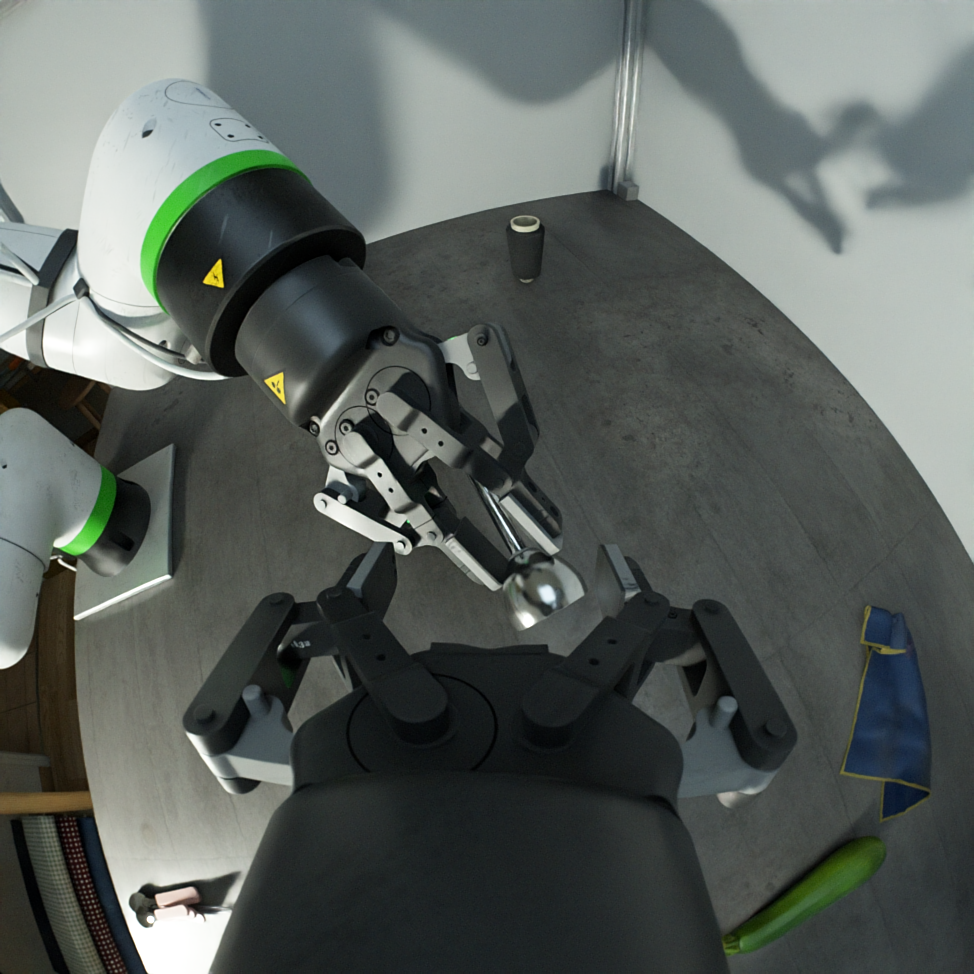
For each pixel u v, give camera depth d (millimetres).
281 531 460
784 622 364
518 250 577
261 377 159
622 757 67
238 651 91
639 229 732
